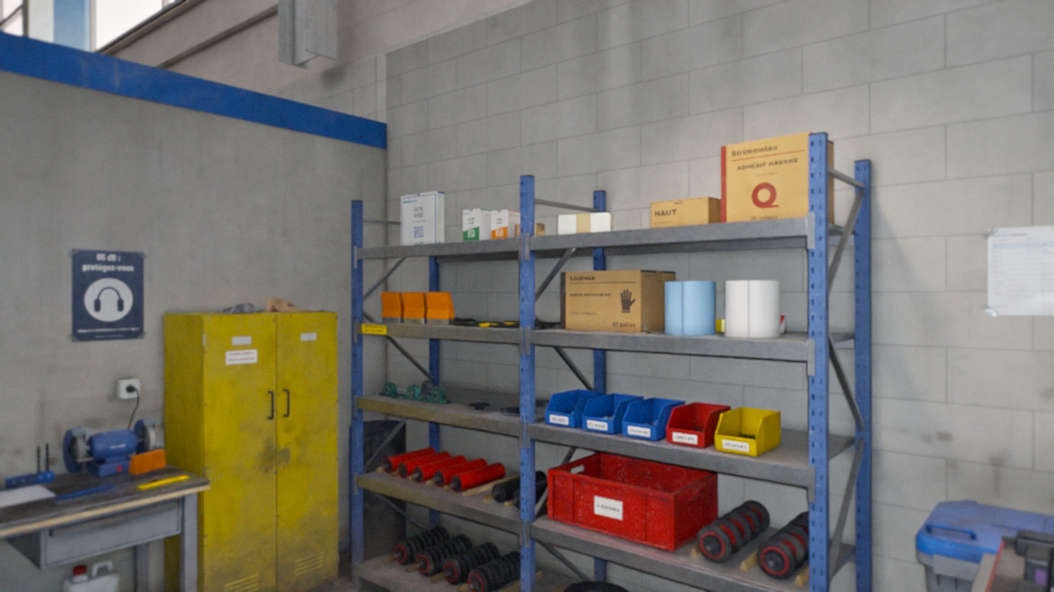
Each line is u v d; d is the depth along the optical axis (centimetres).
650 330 274.8
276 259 379.9
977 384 235.5
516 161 369.5
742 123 288.9
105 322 313.1
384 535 392.8
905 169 249.6
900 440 250.6
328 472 357.2
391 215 437.0
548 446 355.4
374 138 432.4
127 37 724.0
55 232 298.1
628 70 324.6
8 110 285.1
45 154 295.3
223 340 313.6
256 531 325.9
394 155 435.1
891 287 252.6
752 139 286.1
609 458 314.9
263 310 342.3
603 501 273.2
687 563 243.0
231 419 316.5
